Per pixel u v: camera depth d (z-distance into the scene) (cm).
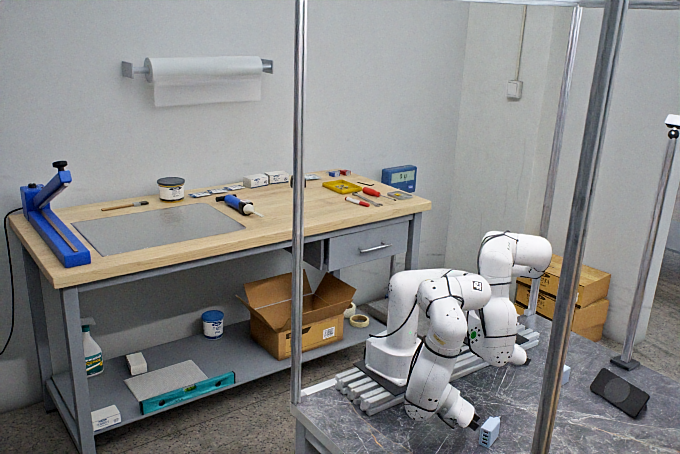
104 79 253.6
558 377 92.3
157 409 245.2
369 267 374.3
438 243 405.4
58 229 217.0
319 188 295.9
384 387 161.8
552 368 91.4
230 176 300.7
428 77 358.4
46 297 265.0
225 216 251.9
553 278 334.5
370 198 283.4
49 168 250.9
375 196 286.7
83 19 242.6
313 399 163.3
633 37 310.6
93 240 221.4
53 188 202.7
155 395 254.1
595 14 324.4
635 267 330.5
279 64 299.0
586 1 178.5
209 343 294.8
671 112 302.1
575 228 84.8
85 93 250.8
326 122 325.1
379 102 342.3
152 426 264.1
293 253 147.9
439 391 138.7
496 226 373.5
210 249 221.5
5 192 243.8
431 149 376.7
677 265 458.8
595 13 324.3
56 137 249.1
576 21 182.1
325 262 266.1
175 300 302.4
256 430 264.1
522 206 355.6
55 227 218.7
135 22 254.4
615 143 327.7
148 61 252.0
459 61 369.4
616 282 340.9
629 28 311.5
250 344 295.3
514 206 360.2
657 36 301.3
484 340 157.0
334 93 322.8
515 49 341.3
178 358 281.4
